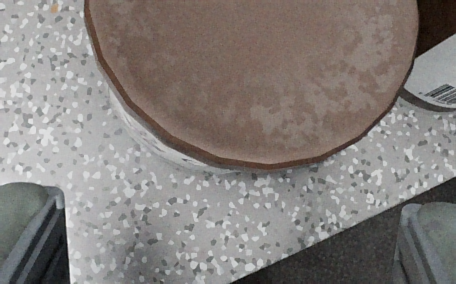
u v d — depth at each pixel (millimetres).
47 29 289
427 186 312
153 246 285
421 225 99
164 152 260
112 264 281
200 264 288
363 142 309
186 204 290
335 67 222
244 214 294
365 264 1257
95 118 288
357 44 225
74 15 292
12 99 282
